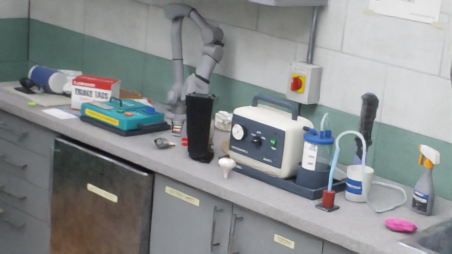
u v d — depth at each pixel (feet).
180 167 10.558
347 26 11.204
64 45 14.756
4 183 12.977
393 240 9.113
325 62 11.501
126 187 11.106
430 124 10.680
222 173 10.535
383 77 10.988
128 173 11.040
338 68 11.388
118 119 11.476
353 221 9.507
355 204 10.048
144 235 11.120
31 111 12.099
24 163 12.594
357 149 10.489
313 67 11.381
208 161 10.812
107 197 11.364
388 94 10.980
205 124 10.743
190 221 10.676
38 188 12.482
